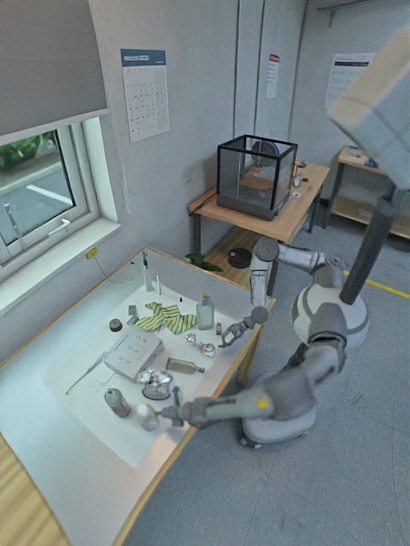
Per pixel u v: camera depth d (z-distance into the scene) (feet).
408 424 4.384
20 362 2.855
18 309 3.103
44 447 2.145
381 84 1.107
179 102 4.396
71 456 2.102
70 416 2.405
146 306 3.601
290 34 7.376
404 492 3.663
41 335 3.199
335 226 10.232
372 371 5.345
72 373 2.806
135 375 2.655
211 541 3.256
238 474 3.925
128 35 2.984
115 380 2.778
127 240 4.635
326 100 9.024
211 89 5.025
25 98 2.270
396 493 3.649
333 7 7.145
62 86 2.530
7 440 2.176
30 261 3.519
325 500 3.576
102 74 2.874
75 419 2.386
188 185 5.674
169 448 2.221
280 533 3.312
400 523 3.435
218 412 1.646
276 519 3.420
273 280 5.857
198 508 3.535
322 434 4.383
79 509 1.815
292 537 3.286
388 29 7.033
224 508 3.533
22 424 2.293
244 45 5.384
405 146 1.186
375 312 6.721
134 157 4.044
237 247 7.857
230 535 3.298
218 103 5.444
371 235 1.822
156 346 2.941
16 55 2.095
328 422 4.556
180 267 4.293
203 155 5.738
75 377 2.769
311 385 1.458
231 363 2.976
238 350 3.111
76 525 1.752
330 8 7.020
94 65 2.734
